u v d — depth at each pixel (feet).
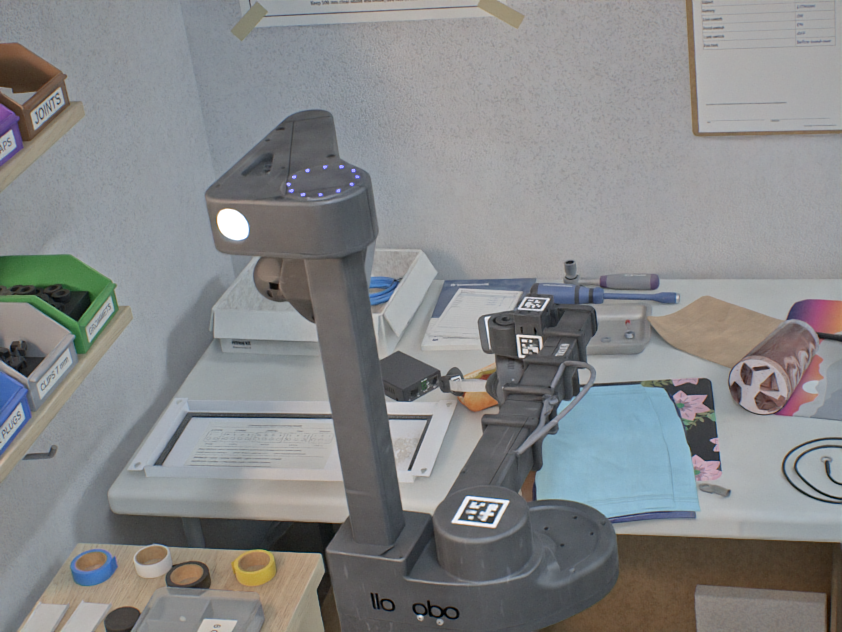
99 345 6.007
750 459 6.659
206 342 8.573
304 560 6.634
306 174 4.200
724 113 7.785
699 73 7.722
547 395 5.449
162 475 7.082
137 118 7.752
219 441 7.286
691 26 7.627
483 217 8.421
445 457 6.953
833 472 6.506
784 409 6.949
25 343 5.823
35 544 6.798
